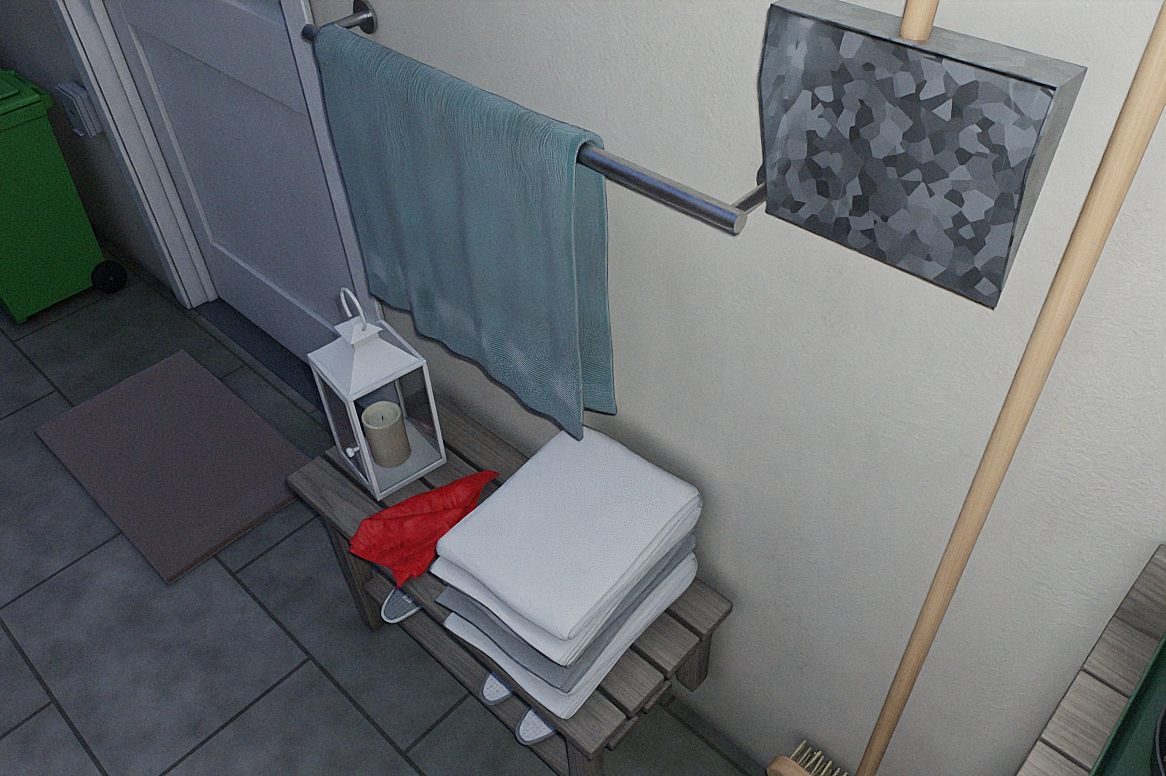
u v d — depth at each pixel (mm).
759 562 1310
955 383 899
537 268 1123
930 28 658
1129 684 835
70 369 2523
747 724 1609
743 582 1369
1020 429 797
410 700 1775
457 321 1330
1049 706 1048
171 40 1980
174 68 2086
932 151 731
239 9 1690
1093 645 953
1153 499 814
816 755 1463
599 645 1237
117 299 2751
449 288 1291
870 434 1018
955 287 772
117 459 2255
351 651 1857
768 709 1525
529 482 1292
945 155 725
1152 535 834
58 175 2514
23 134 2397
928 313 877
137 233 2700
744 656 1487
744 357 1097
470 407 1717
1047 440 859
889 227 789
